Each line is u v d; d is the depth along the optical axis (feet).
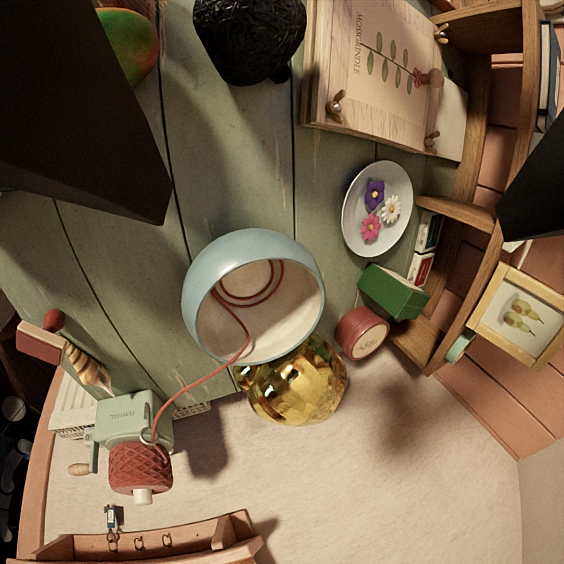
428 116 0.640
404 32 0.410
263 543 0.724
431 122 0.660
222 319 0.793
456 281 1.341
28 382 2.585
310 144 0.665
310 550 0.702
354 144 0.725
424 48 0.461
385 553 0.625
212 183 0.610
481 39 0.420
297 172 0.704
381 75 0.492
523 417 0.853
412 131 0.653
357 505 0.920
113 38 0.168
